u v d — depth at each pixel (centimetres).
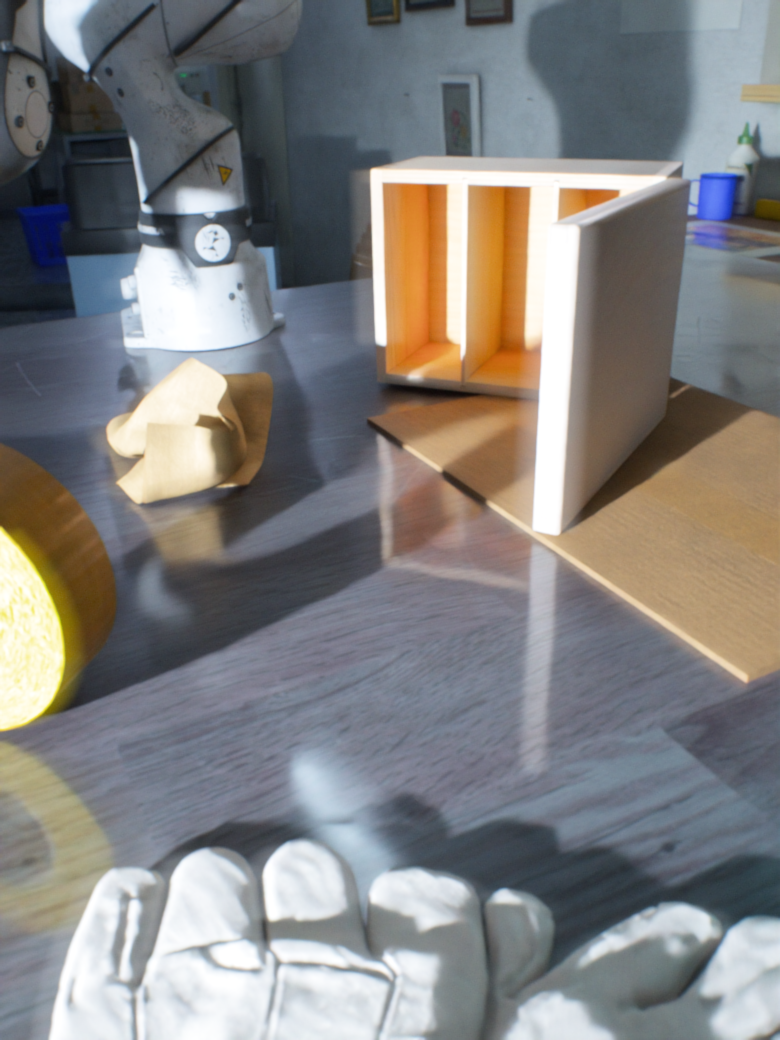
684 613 49.8
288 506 63.8
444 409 79.5
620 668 46.1
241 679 46.0
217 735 42.2
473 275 80.7
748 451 69.9
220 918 31.3
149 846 36.2
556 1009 26.9
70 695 45.0
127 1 85.3
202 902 32.0
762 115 209.6
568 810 37.5
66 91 647.7
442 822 37.1
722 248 171.3
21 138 60.4
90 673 46.7
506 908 31.7
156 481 63.3
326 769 40.0
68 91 640.8
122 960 29.9
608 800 37.9
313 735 42.0
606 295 56.1
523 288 89.0
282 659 47.5
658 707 43.3
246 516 62.5
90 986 29.0
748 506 61.4
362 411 80.7
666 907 31.6
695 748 40.7
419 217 87.4
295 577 55.0
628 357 63.1
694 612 49.8
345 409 81.3
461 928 30.6
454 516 61.9
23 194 886.6
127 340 100.6
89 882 34.6
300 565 56.3
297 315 111.9
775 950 29.8
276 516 62.4
